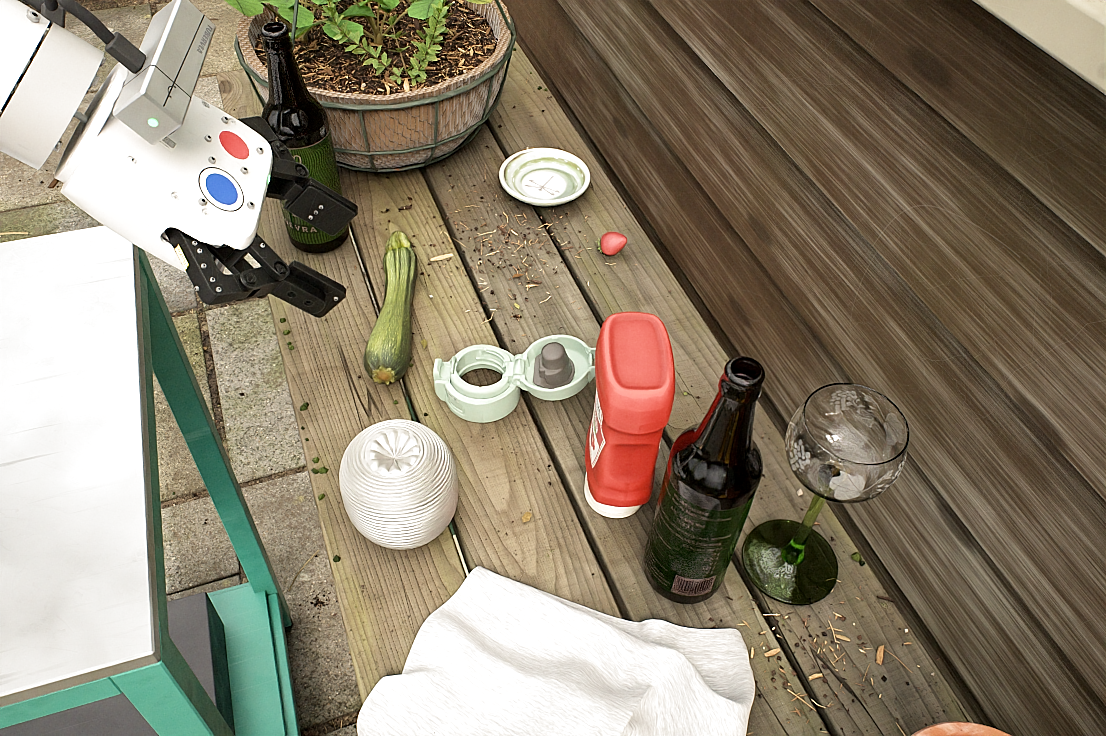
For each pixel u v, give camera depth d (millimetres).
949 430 625
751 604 640
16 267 788
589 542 672
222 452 1079
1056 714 595
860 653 618
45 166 2213
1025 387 544
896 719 589
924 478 674
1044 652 596
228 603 1298
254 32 913
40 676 547
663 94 917
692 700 564
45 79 454
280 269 537
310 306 560
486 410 727
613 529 677
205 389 1756
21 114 454
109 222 498
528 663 590
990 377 584
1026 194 521
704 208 904
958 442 619
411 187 948
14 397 691
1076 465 520
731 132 814
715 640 617
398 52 912
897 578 722
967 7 522
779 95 720
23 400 689
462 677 592
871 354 688
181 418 1001
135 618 574
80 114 496
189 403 989
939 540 670
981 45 518
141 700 599
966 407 607
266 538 1540
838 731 583
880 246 641
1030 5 438
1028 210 522
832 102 663
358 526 637
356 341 796
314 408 744
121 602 581
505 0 1331
